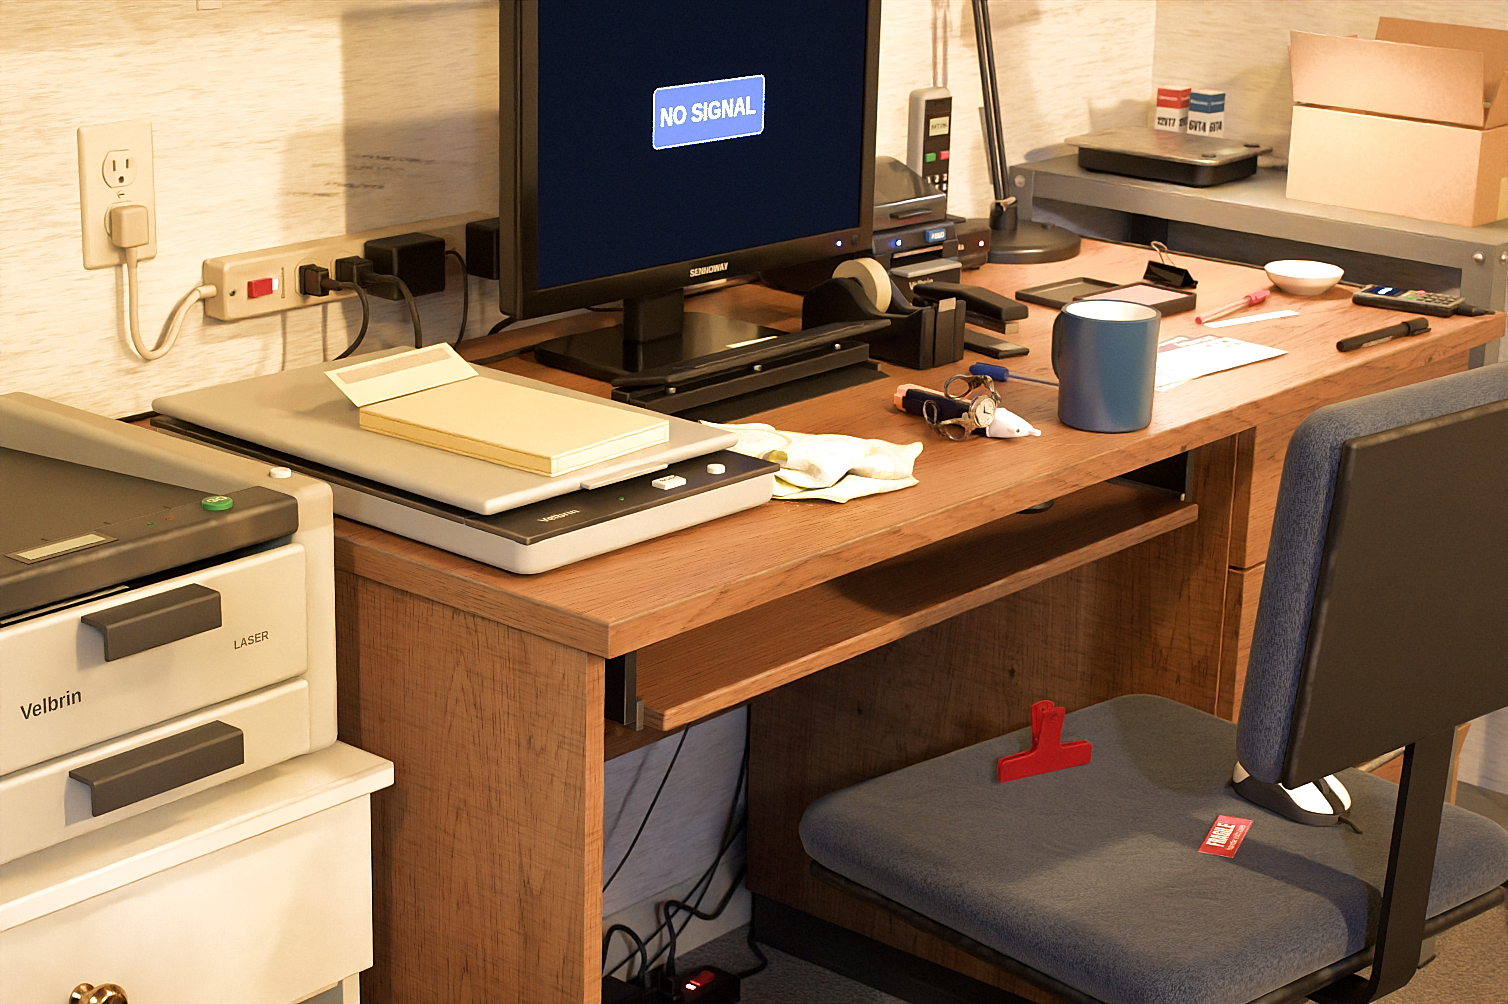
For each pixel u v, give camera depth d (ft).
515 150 7.286
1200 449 8.159
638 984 9.065
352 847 6.276
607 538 6.222
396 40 7.822
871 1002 9.418
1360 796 7.498
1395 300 8.918
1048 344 8.358
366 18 7.720
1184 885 6.929
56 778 5.609
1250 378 8.018
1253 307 8.922
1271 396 7.847
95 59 7.051
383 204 7.917
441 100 8.005
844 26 8.141
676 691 6.373
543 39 7.254
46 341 7.119
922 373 7.974
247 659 5.952
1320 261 10.585
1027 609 8.709
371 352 7.380
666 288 7.801
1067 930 6.687
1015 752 7.736
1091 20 10.500
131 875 5.736
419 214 8.033
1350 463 5.942
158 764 5.702
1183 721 7.999
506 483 6.236
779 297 8.882
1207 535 8.206
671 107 7.670
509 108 7.265
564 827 6.109
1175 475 7.992
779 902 9.728
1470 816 7.380
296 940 6.202
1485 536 6.422
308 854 6.173
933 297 8.370
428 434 6.501
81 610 5.577
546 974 6.254
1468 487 6.295
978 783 7.519
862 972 9.534
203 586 5.767
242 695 6.008
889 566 7.300
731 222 7.959
